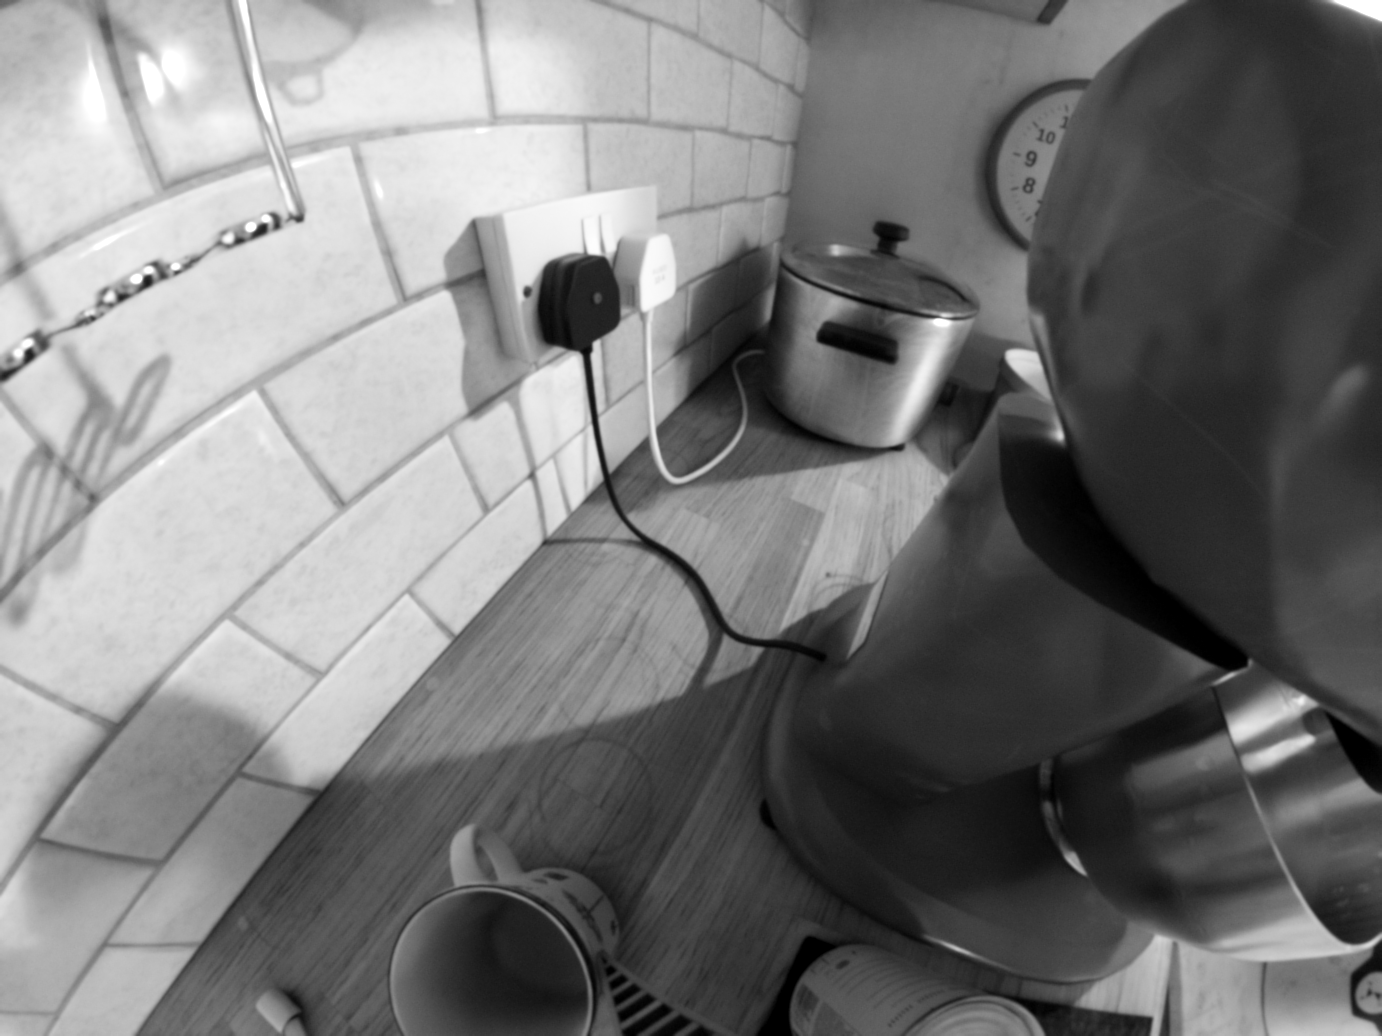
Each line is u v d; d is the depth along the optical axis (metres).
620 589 0.328
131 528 0.086
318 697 0.185
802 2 0.322
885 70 0.376
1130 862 0.089
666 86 0.235
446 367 0.201
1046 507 0.090
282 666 0.161
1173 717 0.091
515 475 0.288
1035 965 0.116
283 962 0.119
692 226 0.360
